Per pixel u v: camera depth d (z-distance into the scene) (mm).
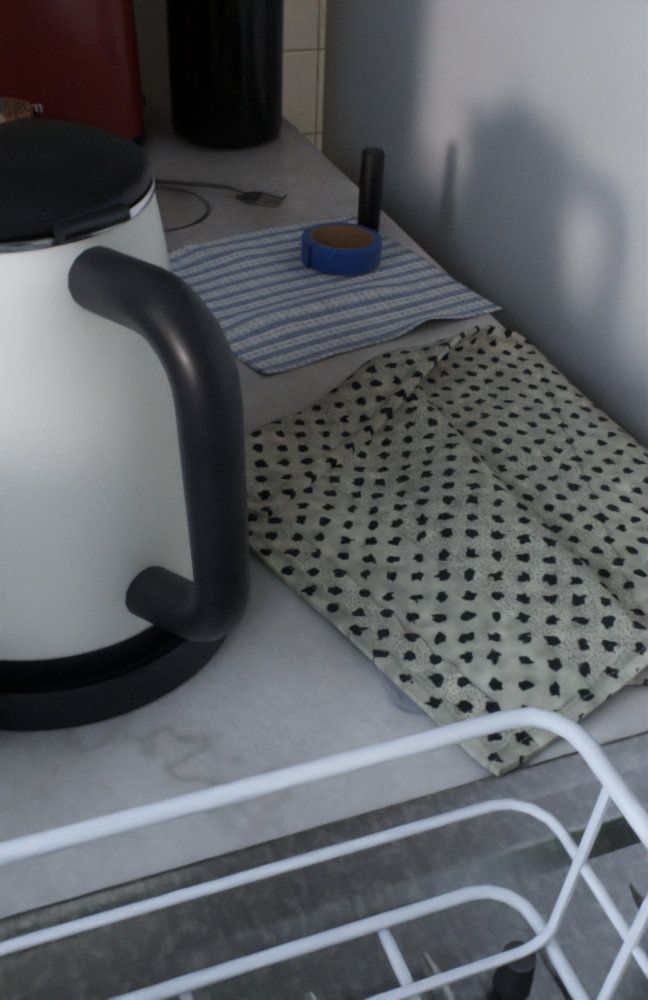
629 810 318
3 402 399
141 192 403
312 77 1966
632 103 731
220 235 902
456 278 1033
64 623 453
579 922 411
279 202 953
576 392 708
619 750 468
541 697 483
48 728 470
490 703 482
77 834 303
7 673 465
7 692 462
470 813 366
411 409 660
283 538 576
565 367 874
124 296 365
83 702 465
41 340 391
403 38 1050
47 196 382
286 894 409
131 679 470
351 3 1155
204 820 438
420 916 384
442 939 404
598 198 788
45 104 978
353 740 473
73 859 422
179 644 487
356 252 831
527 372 725
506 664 494
